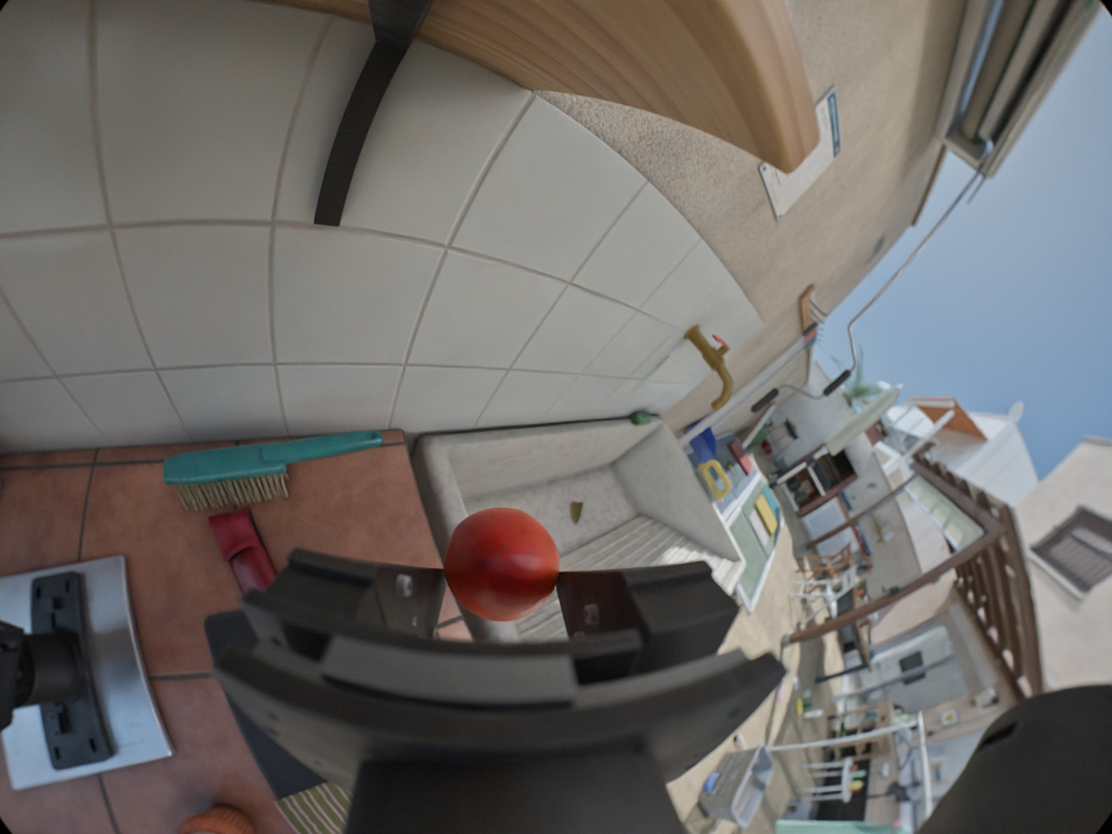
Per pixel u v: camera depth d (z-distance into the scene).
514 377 0.442
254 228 0.117
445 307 0.281
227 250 0.113
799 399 4.692
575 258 0.299
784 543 3.191
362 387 0.311
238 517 0.190
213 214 0.086
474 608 0.112
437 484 0.422
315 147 0.103
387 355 0.294
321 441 0.264
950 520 1.064
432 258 0.228
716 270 0.418
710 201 0.294
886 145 0.205
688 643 0.051
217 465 0.178
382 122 0.114
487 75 0.113
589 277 0.333
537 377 0.470
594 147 0.192
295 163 0.103
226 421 0.218
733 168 0.252
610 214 0.264
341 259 0.183
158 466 0.146
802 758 0.968
